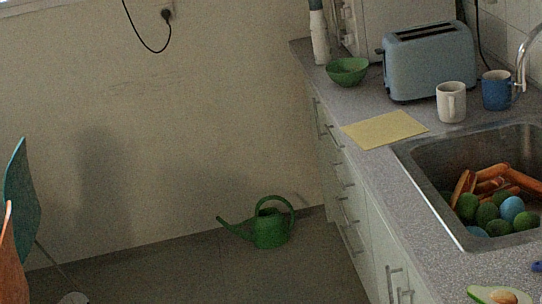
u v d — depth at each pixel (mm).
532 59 2007
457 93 1848
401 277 1785
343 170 2370
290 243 3117
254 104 2991
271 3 2811
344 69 2327
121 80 2862
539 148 1801
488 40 2294
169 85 2900
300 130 3075
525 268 1298
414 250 1410
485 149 1842
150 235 3199
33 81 2812
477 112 1925
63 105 2873
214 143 3044
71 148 2960
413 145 1813
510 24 2101
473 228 1610
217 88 2936
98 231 3151
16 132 2895
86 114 2904
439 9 2333
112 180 3051
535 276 1273
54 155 2963
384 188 1649
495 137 1833
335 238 3089
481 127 1835
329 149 2603
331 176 2718
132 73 2855
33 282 3206
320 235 3132
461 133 1825
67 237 3142
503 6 2122
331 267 2903
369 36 2340
